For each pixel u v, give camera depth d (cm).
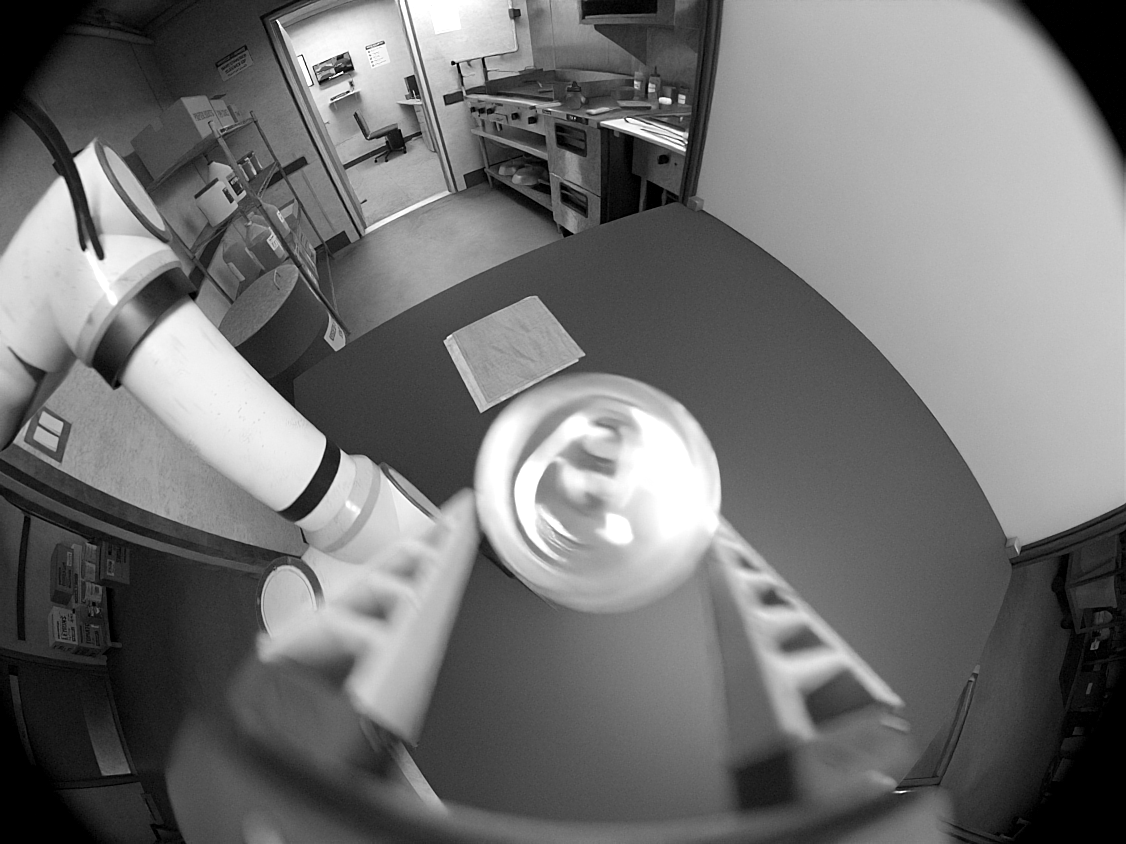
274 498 22.3
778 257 75.8
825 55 28.5
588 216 161.8
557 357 63.9
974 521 36.6
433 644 6.2
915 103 20.6
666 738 32.7
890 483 45.4
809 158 50.0
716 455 52.6
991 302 27.3
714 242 80.4
